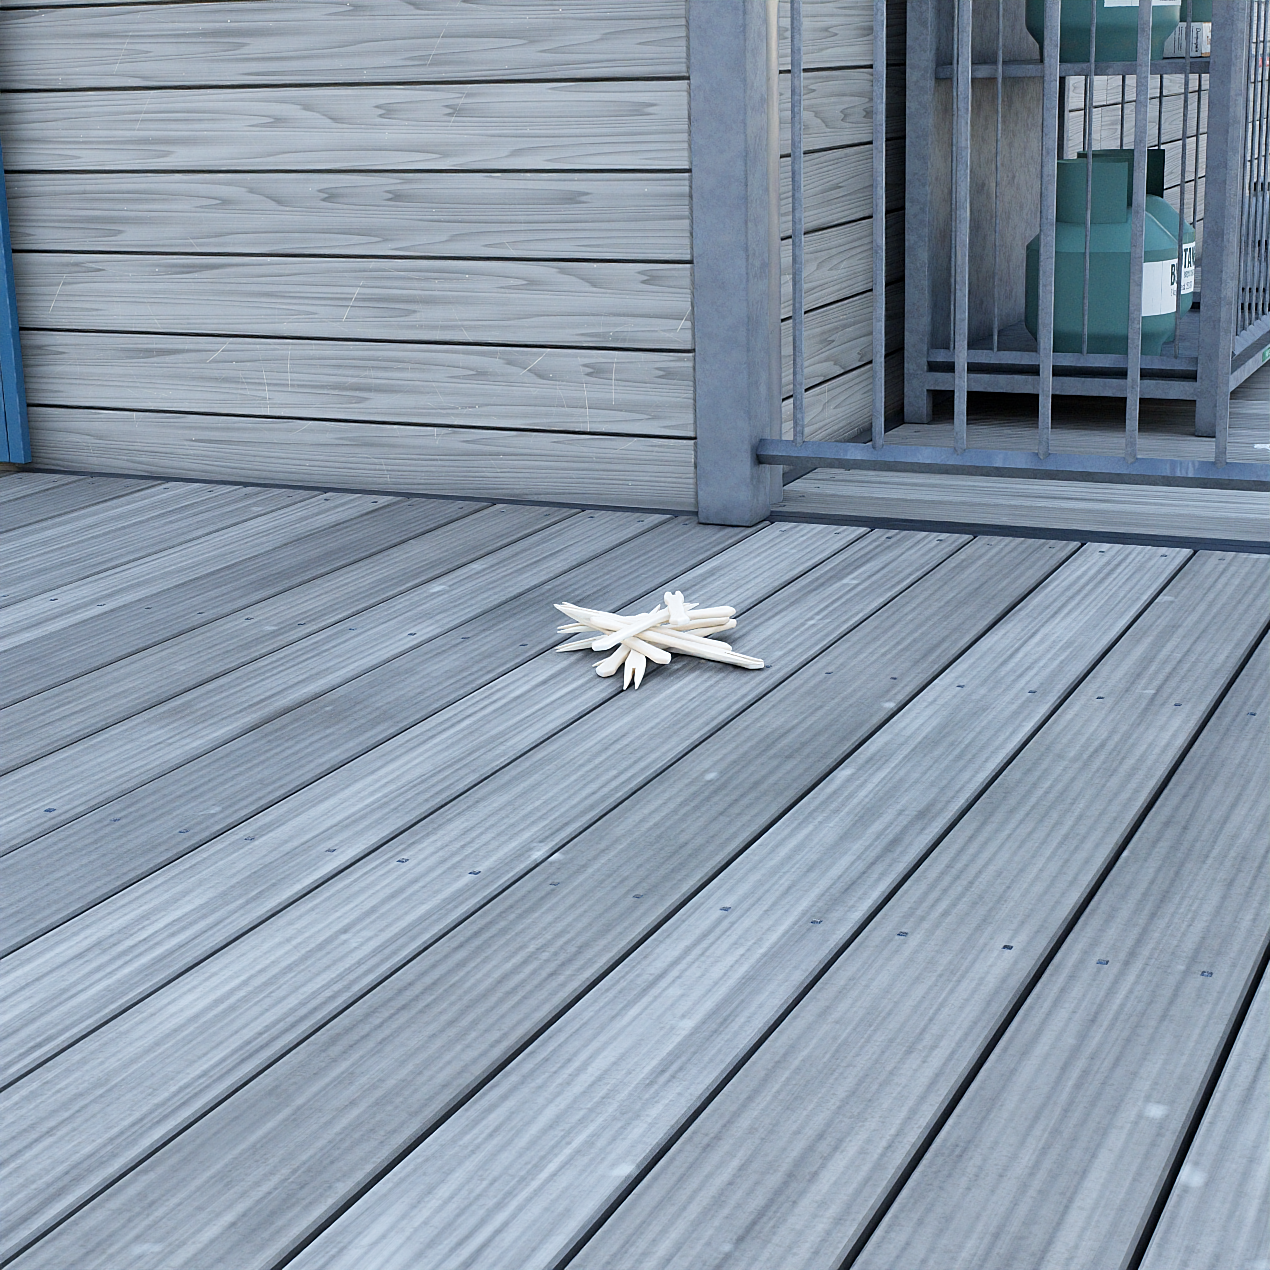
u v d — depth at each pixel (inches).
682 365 124.51
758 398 120.71
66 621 105.14
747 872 71.10
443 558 116.05
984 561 112.16
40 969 64.96
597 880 70.71
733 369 119.42
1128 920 66.49
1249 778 78.78
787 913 67.68
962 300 114.70
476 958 64.90
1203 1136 53.40
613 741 84.85
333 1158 53.39
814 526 121.30
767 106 121.92
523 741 85.09
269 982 63.67
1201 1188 51.00
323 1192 51.81
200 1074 58.03
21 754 85.15
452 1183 52.10
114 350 140.21
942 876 70.31
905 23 153.63
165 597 109.17
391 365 132.22
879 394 117.80
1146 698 88.47
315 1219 50.64
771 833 74.54
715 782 79.77
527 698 90.69
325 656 97.88
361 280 131.56
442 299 129.65
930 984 62.32
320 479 136.23
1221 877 69.66
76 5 135.91
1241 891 68.49
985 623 100.34
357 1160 53.26
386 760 83.25
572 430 128.38
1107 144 213.09
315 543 120.30
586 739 85.18
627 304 124.91
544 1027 60.74
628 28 120.87
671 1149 53.41
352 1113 55.63
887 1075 56.93
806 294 140.09
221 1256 49.17
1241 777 78.91
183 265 136.44
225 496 133.77
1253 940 64.79
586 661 95.91
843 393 148.31
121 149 136.27
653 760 82.48
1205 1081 56.35
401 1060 58.48
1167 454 139.33
